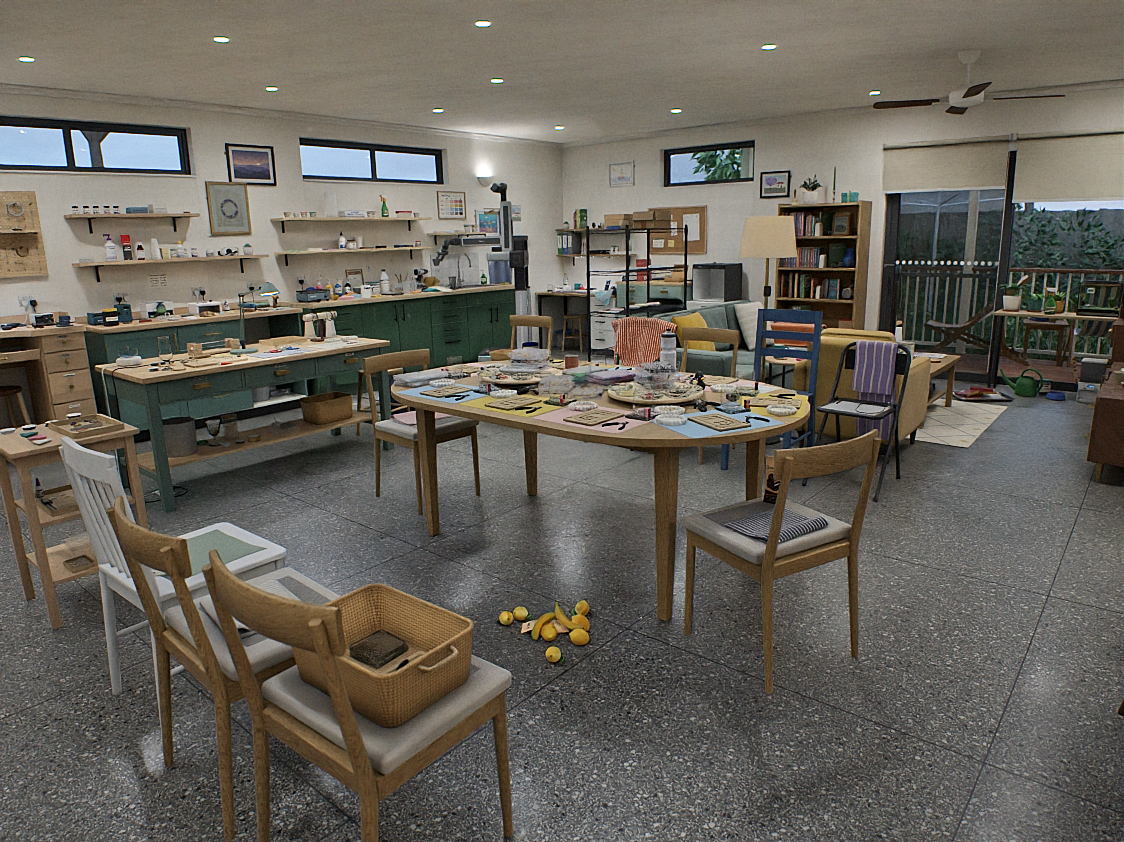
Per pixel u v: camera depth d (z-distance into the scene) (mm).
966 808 1789
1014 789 1843
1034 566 3087
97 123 5477
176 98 5712
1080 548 3244
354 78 5289
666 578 2688
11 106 4970
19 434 2830
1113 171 5775
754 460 3158
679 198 8447
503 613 2732
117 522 1731
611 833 1759
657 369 3009
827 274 7493
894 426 3981
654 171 8588
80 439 2732
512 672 2443
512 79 5497
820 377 4628
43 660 2541
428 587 3061
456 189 8171
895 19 4059
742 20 4072
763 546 2291
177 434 4224
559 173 9431
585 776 1954
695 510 3847
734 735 2100
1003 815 1760
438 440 3892
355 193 7199
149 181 5745
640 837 1744
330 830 1781
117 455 4342
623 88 5933
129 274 5730
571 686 2358
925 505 3824
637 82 5709
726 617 2761
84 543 3095
